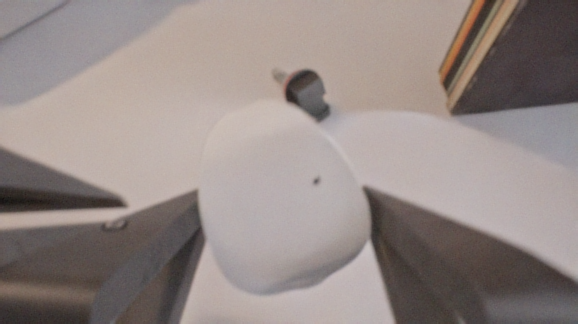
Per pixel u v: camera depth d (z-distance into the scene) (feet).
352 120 1.050
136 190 1.004
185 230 0.377
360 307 0.873
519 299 0.230
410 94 1.071
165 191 0.999
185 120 1.074
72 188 0.417
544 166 0.975
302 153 0.395
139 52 1.170
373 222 0.433
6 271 0.245
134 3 1.244
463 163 0.989
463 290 0.250
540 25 0.739
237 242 0.402
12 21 1.184
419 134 1.025
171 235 0.343
